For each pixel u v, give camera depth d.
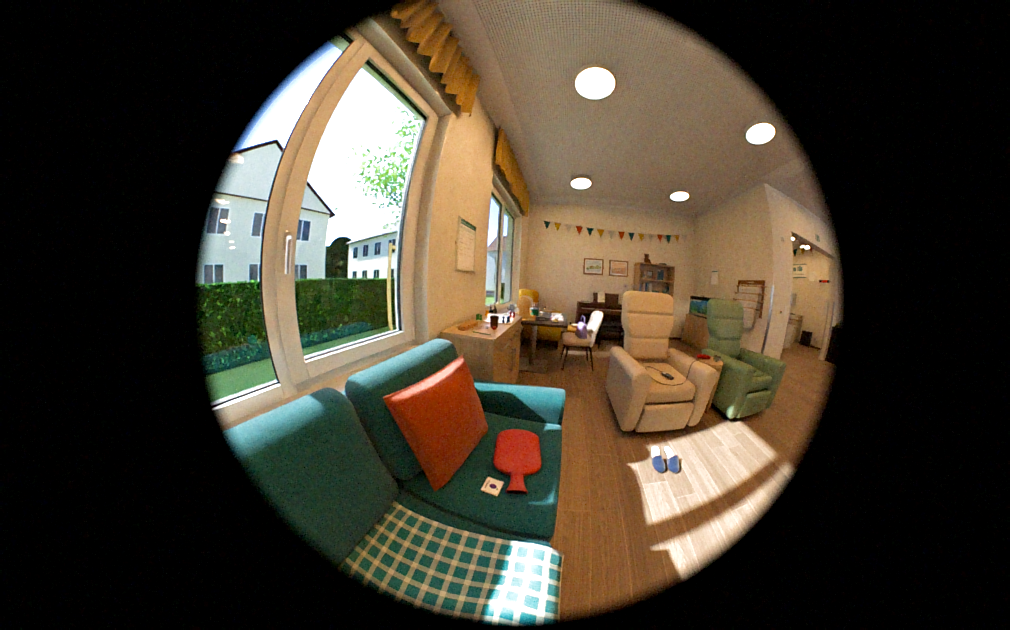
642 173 2.319
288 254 0.328
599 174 2.666
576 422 1.394
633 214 3.723
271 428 0.126
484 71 0.907
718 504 0.311
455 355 0.877
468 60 0.726
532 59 0.784
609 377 1.689
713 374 0.920
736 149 0.926
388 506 0.281
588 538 0.425
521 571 0.165
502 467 0.535
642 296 1.664
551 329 3.233
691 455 0.758
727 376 1.042
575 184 3.012
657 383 1.161
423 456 0.426
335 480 0.190
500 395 0.939
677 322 3.707
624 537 0.381
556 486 0.482
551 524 0.328
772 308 1.294
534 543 0.263
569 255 4.199
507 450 0.619
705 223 2.882
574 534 0.460
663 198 2.913
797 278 2.019
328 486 0.166
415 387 0.514
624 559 0.265
